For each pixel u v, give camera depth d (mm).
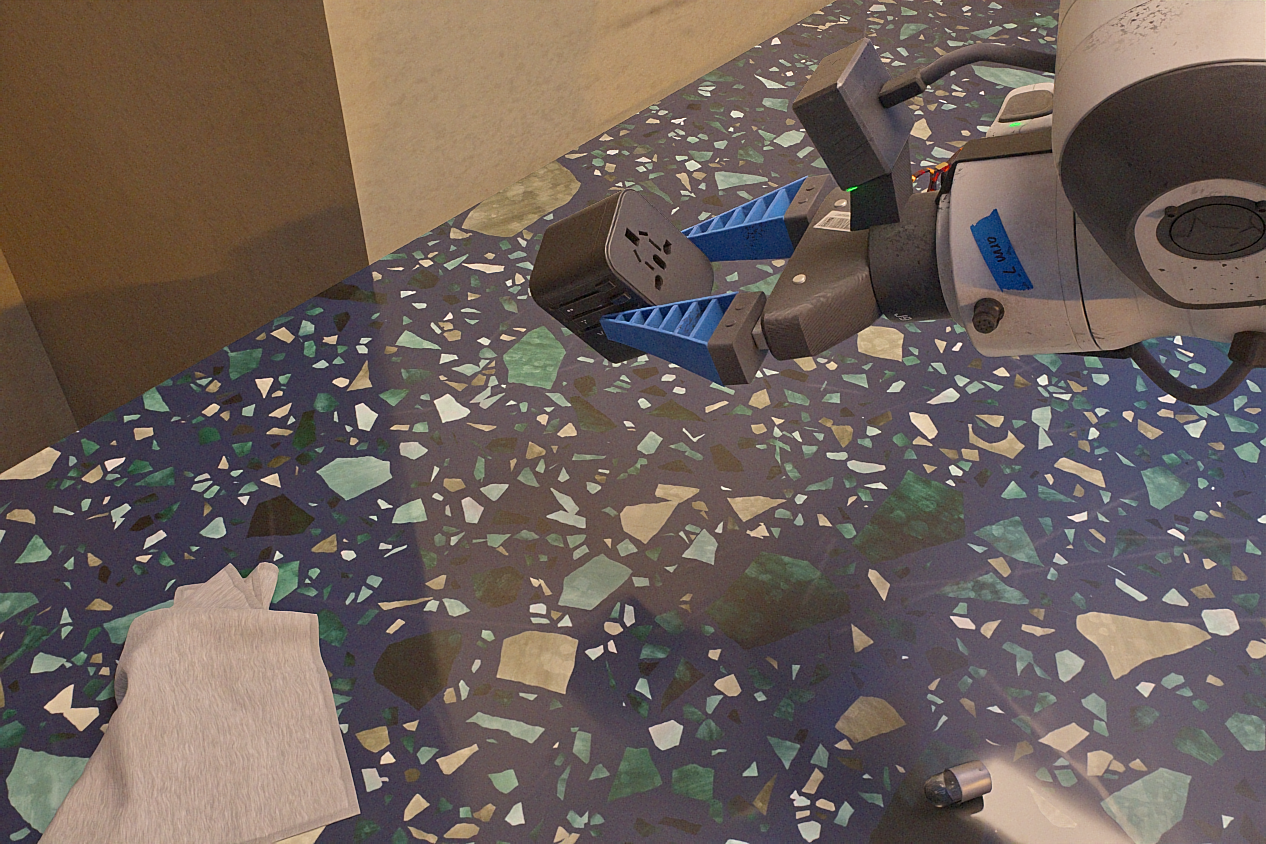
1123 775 544
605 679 580
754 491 678
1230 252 344
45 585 619
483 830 519
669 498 673
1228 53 304
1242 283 358
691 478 685
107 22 968
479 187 955
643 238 538
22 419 1631
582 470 689
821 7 1260
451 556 638
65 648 589
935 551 645
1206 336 421
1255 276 353
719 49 1141
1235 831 524
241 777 530
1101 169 336
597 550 642
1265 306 393
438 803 528
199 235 1072
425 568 631
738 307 488
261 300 1059
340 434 709
